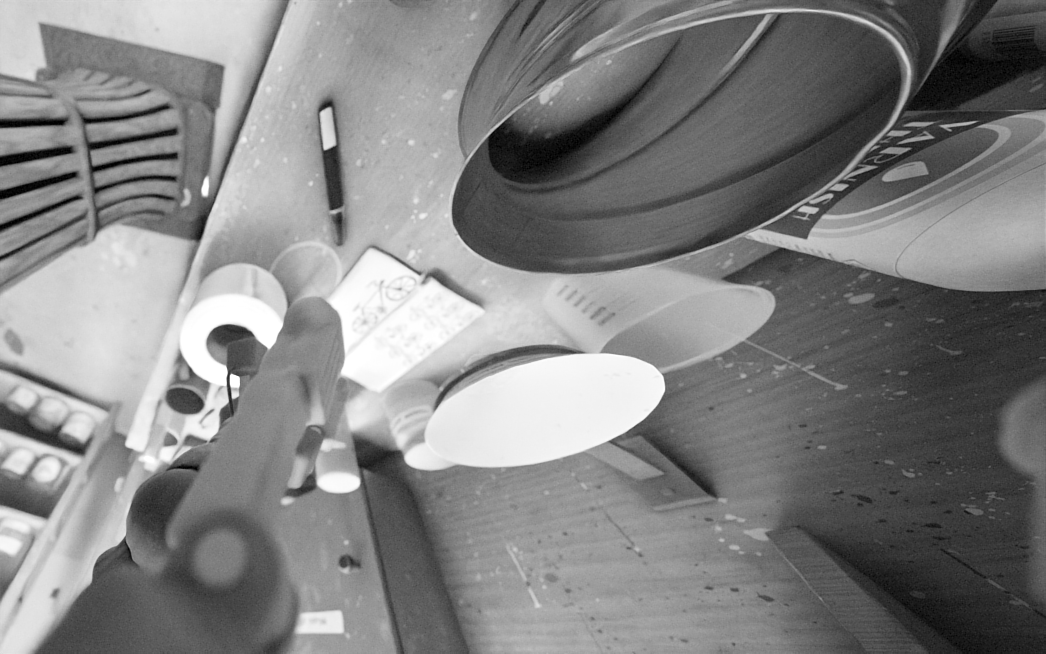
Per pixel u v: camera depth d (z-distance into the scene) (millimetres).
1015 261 165
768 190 158
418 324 419
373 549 449
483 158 238
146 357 1753
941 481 207
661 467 311
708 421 303
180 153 847
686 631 270
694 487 289
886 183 196
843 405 247
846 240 211
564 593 346
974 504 197
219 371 433
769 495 260
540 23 190
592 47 139
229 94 893
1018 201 161
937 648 159
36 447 1711
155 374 608
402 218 343
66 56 806
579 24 153
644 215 207
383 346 455
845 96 151
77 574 1715
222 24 799
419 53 256
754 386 287
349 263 388
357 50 260
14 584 1283
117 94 662
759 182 165
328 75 274
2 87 402
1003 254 166
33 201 454
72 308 1584
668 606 283
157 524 155
